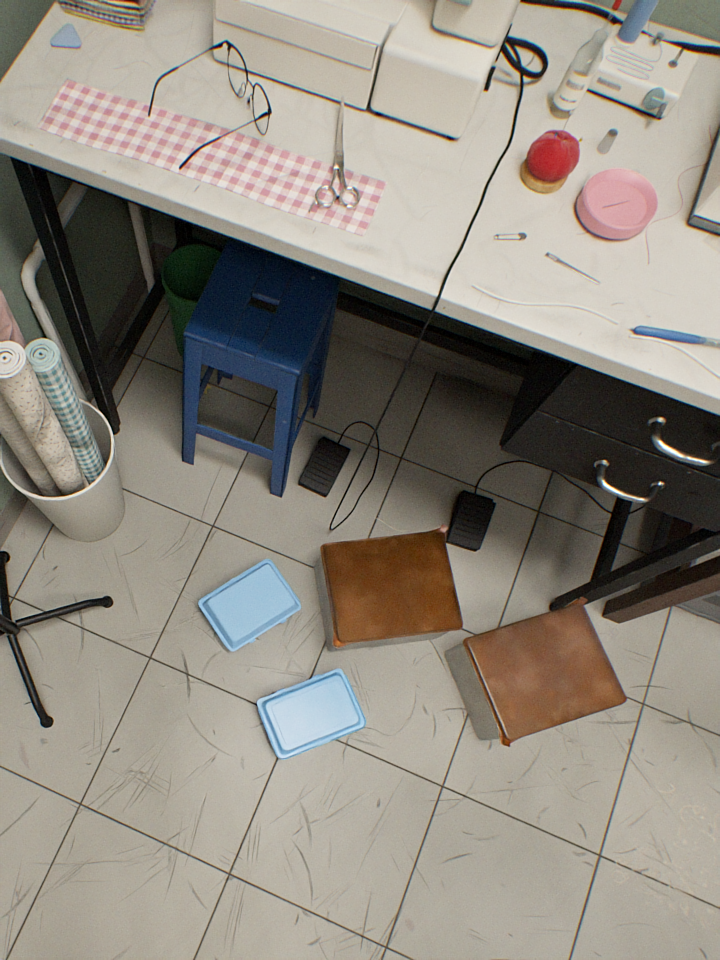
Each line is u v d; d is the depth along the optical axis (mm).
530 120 766
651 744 1341
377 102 749
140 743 1342
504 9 650
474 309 705
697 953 1247
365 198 738
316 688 1304
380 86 732
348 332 1550
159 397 1535
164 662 1383
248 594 1351
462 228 729
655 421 774
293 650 1389
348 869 1283
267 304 1578
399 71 709
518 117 767
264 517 1462
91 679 1374
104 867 1284
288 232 728
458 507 1424
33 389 895
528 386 944
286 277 1081
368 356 1562
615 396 769
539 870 1283
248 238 745
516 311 703
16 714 1356
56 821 1305
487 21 665
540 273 715
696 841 1295
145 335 1575
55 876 1280
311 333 1055
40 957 1245
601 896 1271
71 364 1335
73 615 1408
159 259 1590
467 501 1415
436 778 1325
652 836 1298
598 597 1251
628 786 1321
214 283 1078
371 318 1411
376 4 705
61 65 786
